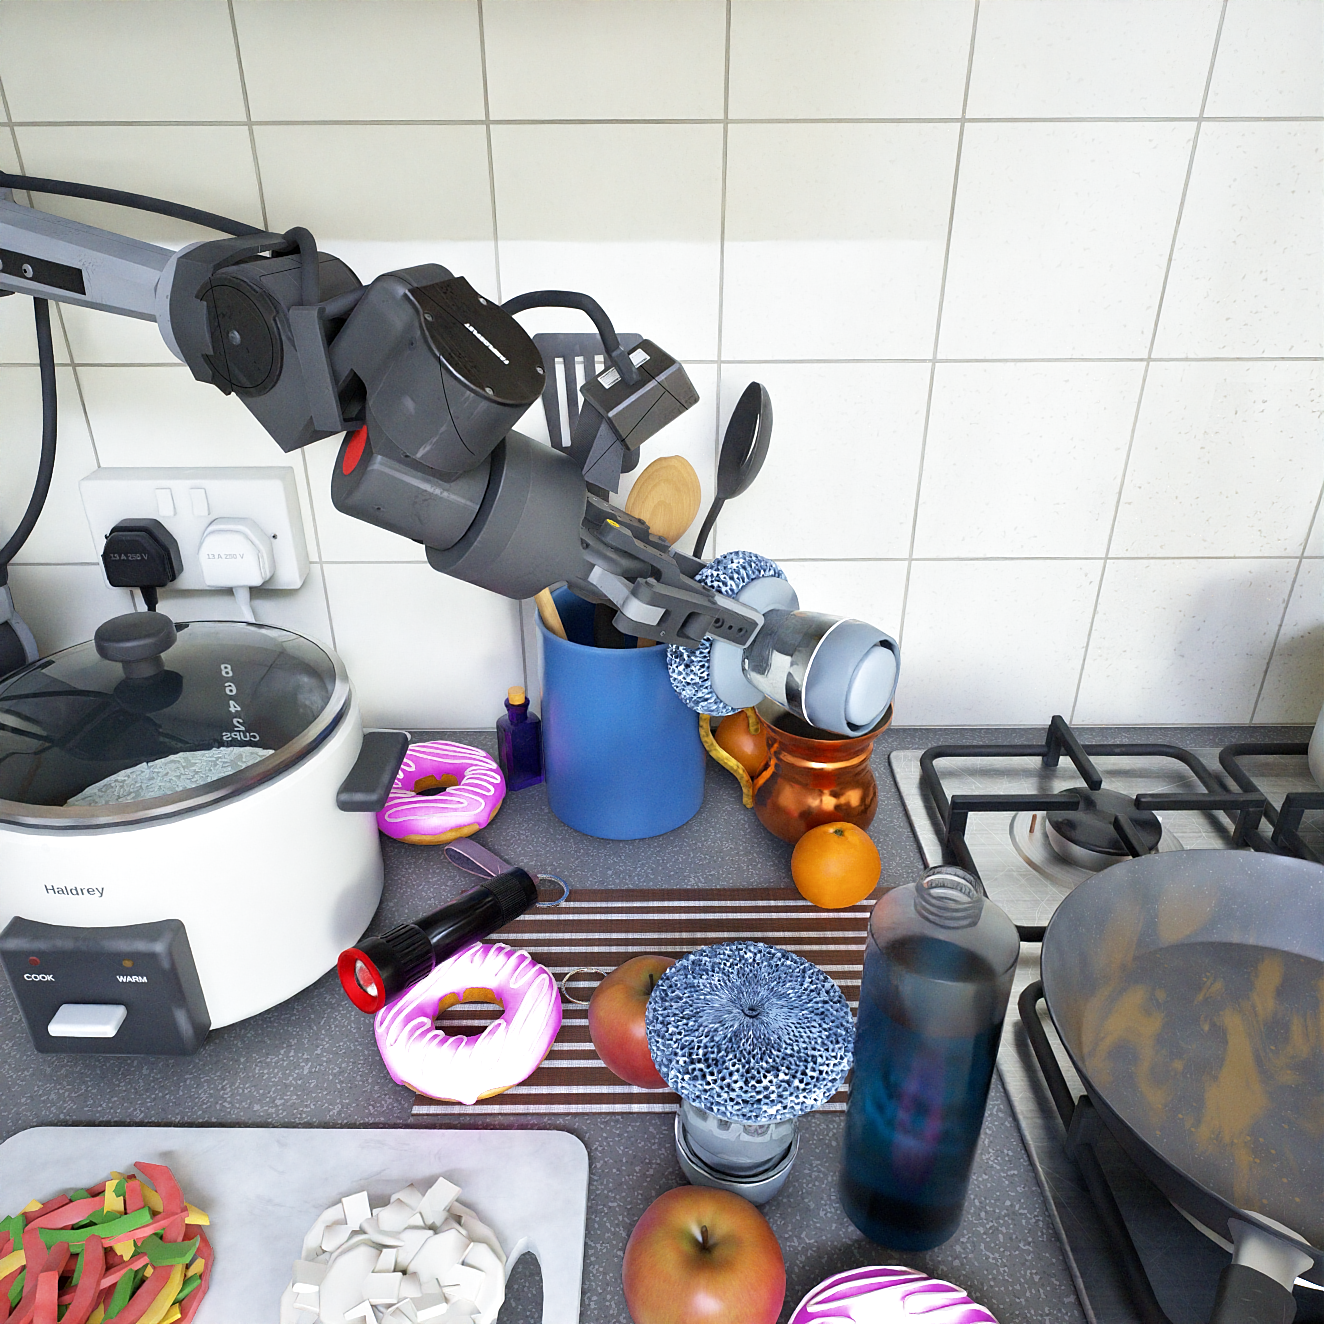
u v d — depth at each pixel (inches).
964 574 33.23
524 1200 20.41
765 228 28.42
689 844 30.52
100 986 21.77
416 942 23.29
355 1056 23.97
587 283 29.06
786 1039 18.80
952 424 30.97
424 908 28.21
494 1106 22.73
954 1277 19.53
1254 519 32.42
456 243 28.55
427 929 23.72
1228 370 30.28
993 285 29.14
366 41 26.32
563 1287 18.95
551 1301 18.73
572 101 26.97
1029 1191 21.02
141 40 26.29
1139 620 34.02
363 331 17.13
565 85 26.80
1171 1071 20.94
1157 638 34.33
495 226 28.36
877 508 32.18
